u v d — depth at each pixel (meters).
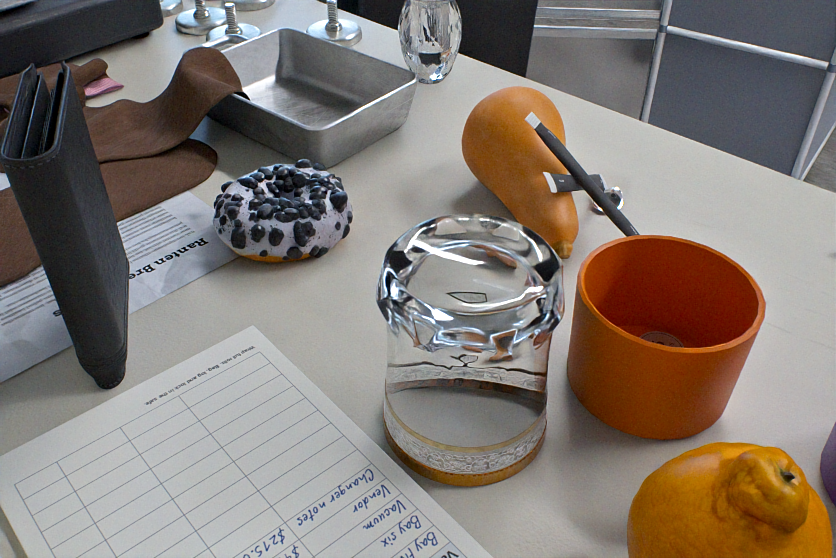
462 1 1.297
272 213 0.448
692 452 0.285
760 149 1.928
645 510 0.279
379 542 0.316
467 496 0.338
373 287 0.446
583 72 2.019
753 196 0.516
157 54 0.693
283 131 0.530
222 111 0.570
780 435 0.363
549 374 0.393
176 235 0.483
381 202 0.512
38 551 0.313
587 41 1.966
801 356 0.402
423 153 0.560
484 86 0.642
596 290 0.388
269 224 0.446
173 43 0.711
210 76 0.581
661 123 2.045
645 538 0.274
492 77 0.655
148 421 0.365
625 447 0.358
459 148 0.565
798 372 0.394
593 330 0.342
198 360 0.396
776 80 1.819
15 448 0.353
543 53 1.996
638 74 2.009
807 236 0.482
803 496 0.248
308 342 0.411
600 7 1.909
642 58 1.981
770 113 1.867
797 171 1.898
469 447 0.327
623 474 0.346
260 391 0.379
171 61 0.681
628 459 0.352
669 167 0.545
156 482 0.339
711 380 0.334
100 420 0.366
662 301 0.402
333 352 0.405
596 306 0.397
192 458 0.349
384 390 0.385
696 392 0.337
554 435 0.363
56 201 0.317
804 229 0.488
